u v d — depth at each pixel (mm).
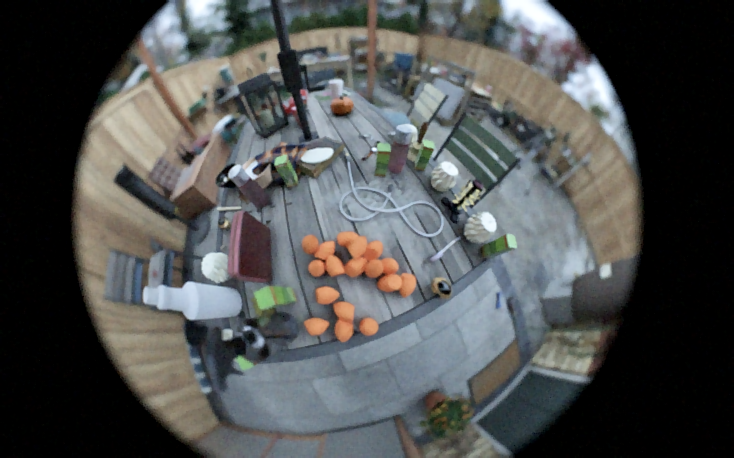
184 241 1065
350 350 769
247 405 403
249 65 2608
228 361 91
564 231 1042
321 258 327
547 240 1022
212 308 193
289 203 439
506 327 698
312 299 314
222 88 1651
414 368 675
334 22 2602
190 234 1160
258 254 294
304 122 522
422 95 974
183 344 492
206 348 78
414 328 827
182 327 589
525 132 1736
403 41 3311
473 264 337
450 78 1665
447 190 456
